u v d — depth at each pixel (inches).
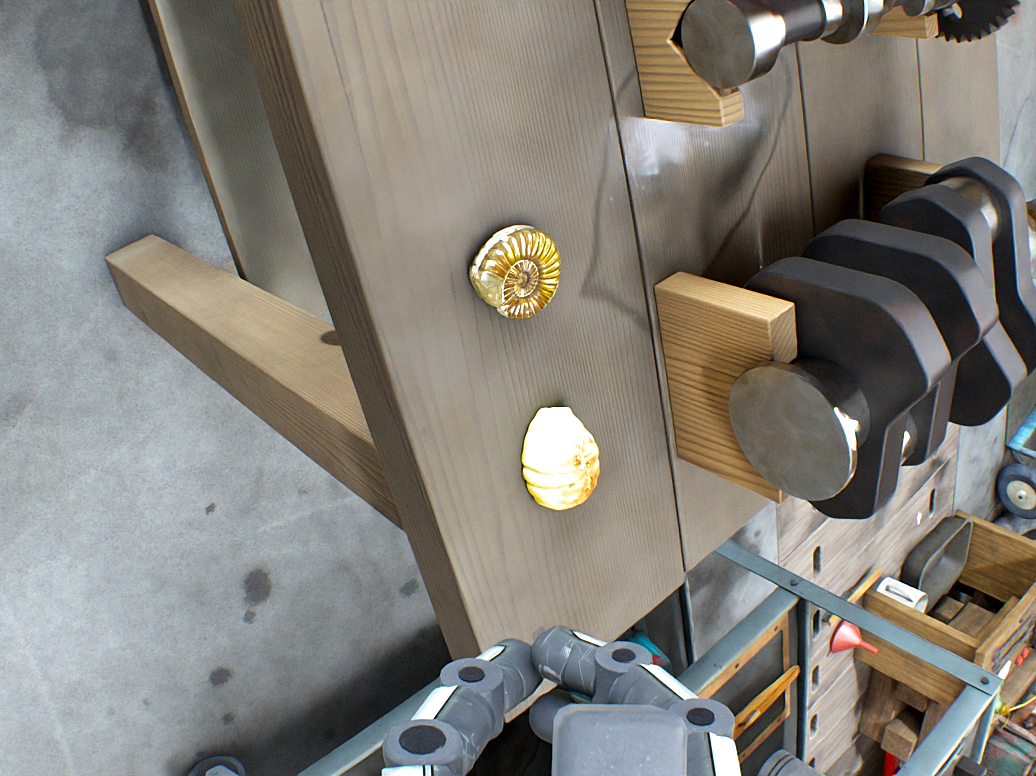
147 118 40.04
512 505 17.57
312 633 55.13
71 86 37.22
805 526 90.06
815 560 95.55
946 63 23.51
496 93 14.57
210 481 47.87
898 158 21.74
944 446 108.48
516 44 14.51
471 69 14.13
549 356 17.03
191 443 46.54
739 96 15.33
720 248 19.23
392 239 14.20
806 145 20.27
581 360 17.58
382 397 15.70
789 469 17.00
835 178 21.29
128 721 48.42
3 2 33.85
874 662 106.72
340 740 59.17
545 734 10.21
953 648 95.83
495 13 14.07
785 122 19.45
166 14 28.66
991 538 113.98
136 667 47.91
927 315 15.10
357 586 56.29
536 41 14.73
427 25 13.40
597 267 17.13
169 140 41.08
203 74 30.24
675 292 17.79
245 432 48.40
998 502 130.94
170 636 48.82
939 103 23.77
